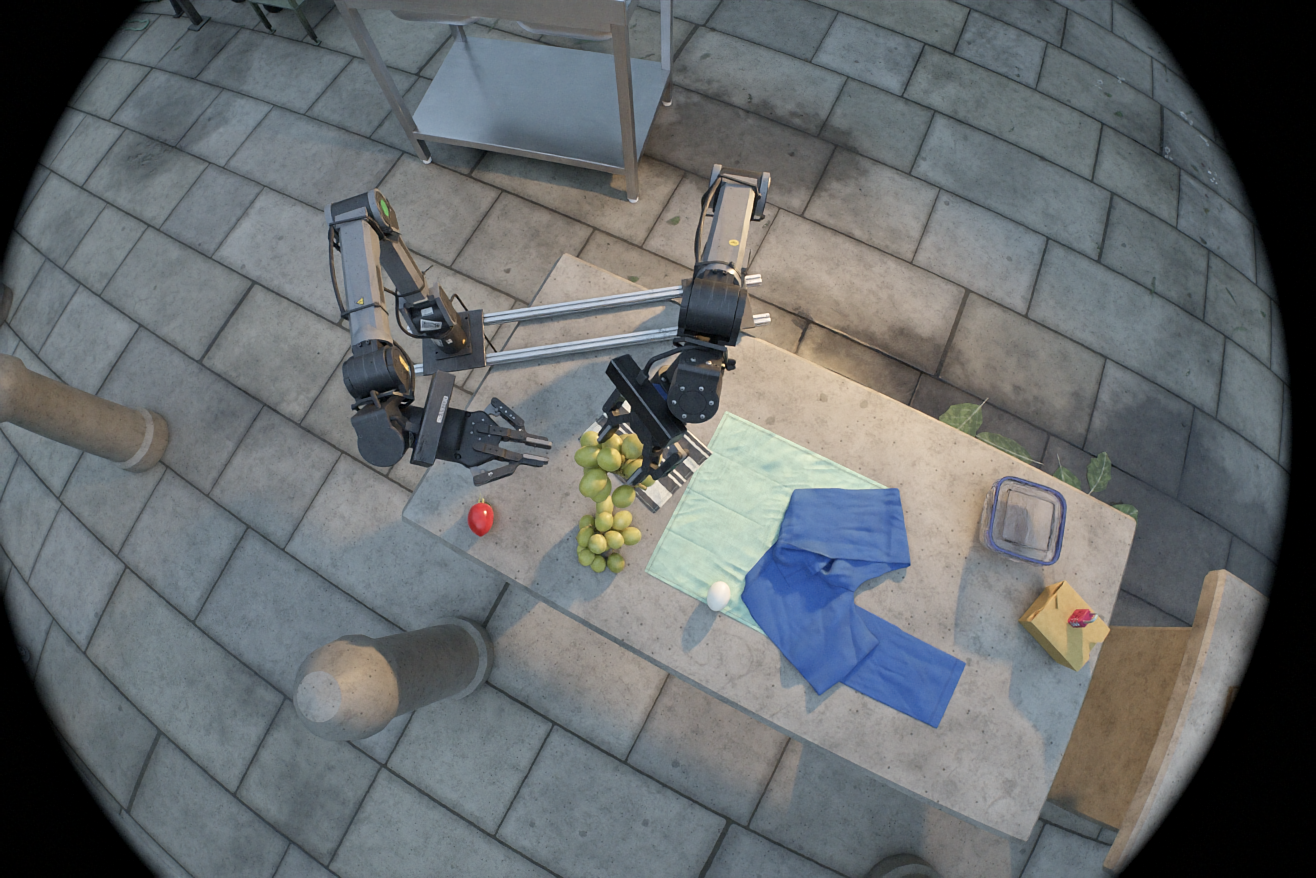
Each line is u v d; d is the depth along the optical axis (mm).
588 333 1240
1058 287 2082
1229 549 1770
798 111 2358
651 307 1249
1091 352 2003
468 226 2273
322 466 2027
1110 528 1069
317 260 2271
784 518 1101
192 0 2902
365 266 776
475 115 2192
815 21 2510
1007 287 2090
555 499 1143
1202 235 2125
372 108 2488
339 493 1996
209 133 2528
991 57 2420
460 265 2225
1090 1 2550
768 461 1143
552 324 1250
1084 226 2152
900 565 1073
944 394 1988
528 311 1242
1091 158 2245
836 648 1034
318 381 2120
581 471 1157
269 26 2666
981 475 1114
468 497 1153
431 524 1142
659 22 2544
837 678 1014
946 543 1082
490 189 2318
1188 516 1816
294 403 2101
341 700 1055
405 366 769
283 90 2569
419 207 2313
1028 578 1054
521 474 1161
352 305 760
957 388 1991
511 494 1151
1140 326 2023
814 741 999
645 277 2170
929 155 2271
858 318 2082
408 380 766
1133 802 960
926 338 2048
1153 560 1786
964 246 2146
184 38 2784
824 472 1131
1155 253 2107
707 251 685
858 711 1009
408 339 2148
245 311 2226
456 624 1762
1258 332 1991
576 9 1460
